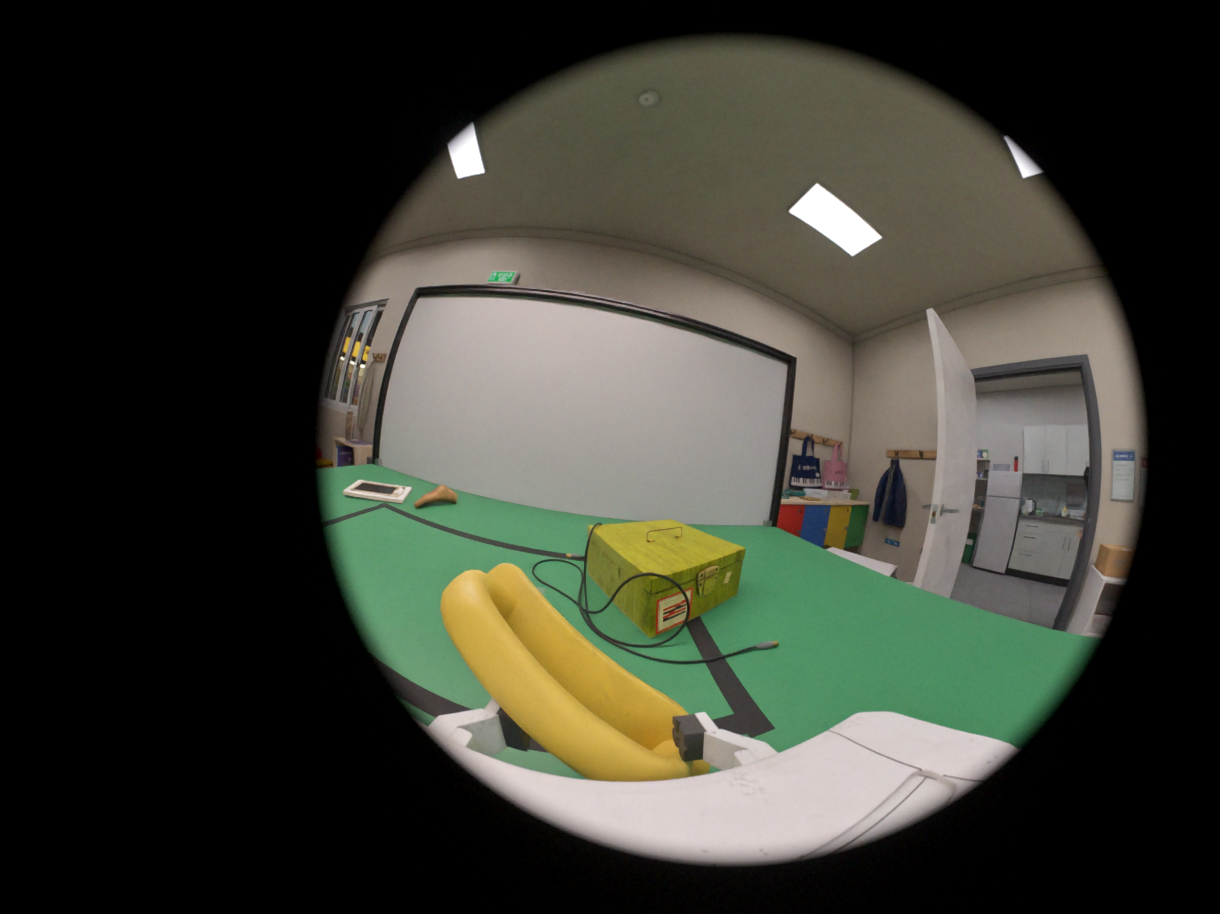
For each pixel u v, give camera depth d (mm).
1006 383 2080
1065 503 1141
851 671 206
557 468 683
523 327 599
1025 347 826
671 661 216
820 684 191
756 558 626
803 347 2250
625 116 368
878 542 1984
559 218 1052
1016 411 2080
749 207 1128
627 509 787
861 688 172
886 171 578
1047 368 672
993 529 1960
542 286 1232
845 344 2546
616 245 1441
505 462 596
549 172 597
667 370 842
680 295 1716
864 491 2263
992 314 1048
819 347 2349
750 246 1517
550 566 353
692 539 431
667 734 62
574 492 708
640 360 799
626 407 784
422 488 362
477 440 543
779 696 176
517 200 708
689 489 883
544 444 662
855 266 1476
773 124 477
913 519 1706
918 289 1443
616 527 411
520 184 580
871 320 2135
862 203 878
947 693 115
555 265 1252
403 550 134
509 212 782
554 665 66
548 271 1234
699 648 253
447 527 286
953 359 961
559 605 258
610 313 740
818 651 256
